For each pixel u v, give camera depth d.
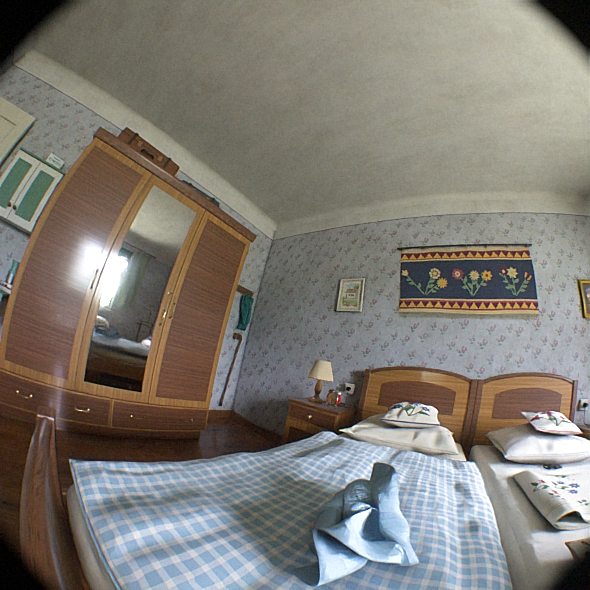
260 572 0.172
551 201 1.129
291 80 1.129
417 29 0.527
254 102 1.352
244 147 1.867
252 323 2.862
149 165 1.204
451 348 1.511
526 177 1.160
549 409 0.811
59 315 0.810
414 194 2.011
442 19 0.386
